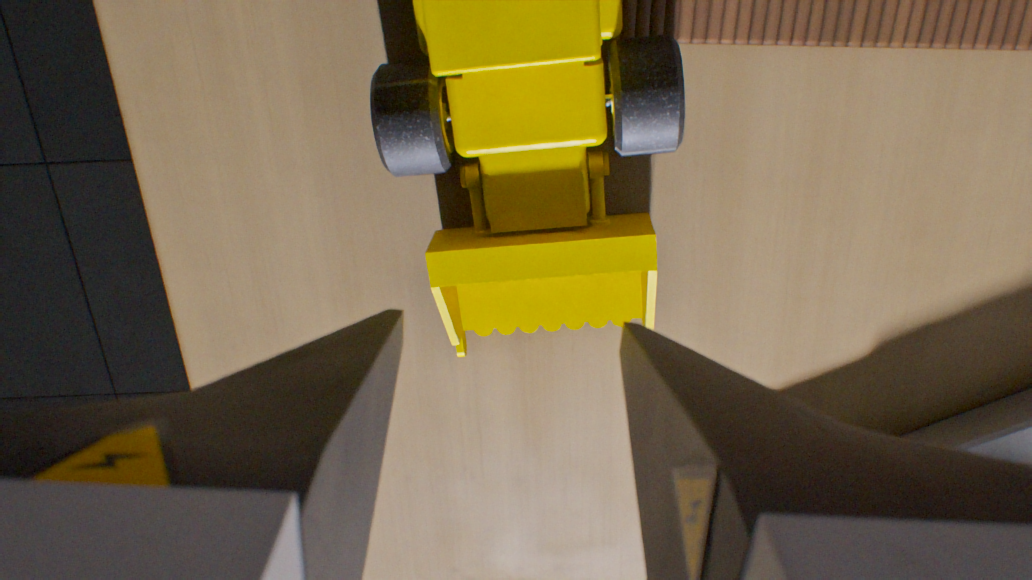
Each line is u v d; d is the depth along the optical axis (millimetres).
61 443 62
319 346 93
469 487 277
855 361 257
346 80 217
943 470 68
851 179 231
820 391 262
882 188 232
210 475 59
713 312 249
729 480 63
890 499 63
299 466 61
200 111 220
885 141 226
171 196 230
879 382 261
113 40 212
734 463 66
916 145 227
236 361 254
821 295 247
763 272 243
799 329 252
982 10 207
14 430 63
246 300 245
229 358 254
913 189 232
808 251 240
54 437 62
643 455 97
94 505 52
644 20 207
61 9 1005
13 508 52
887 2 206
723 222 236
